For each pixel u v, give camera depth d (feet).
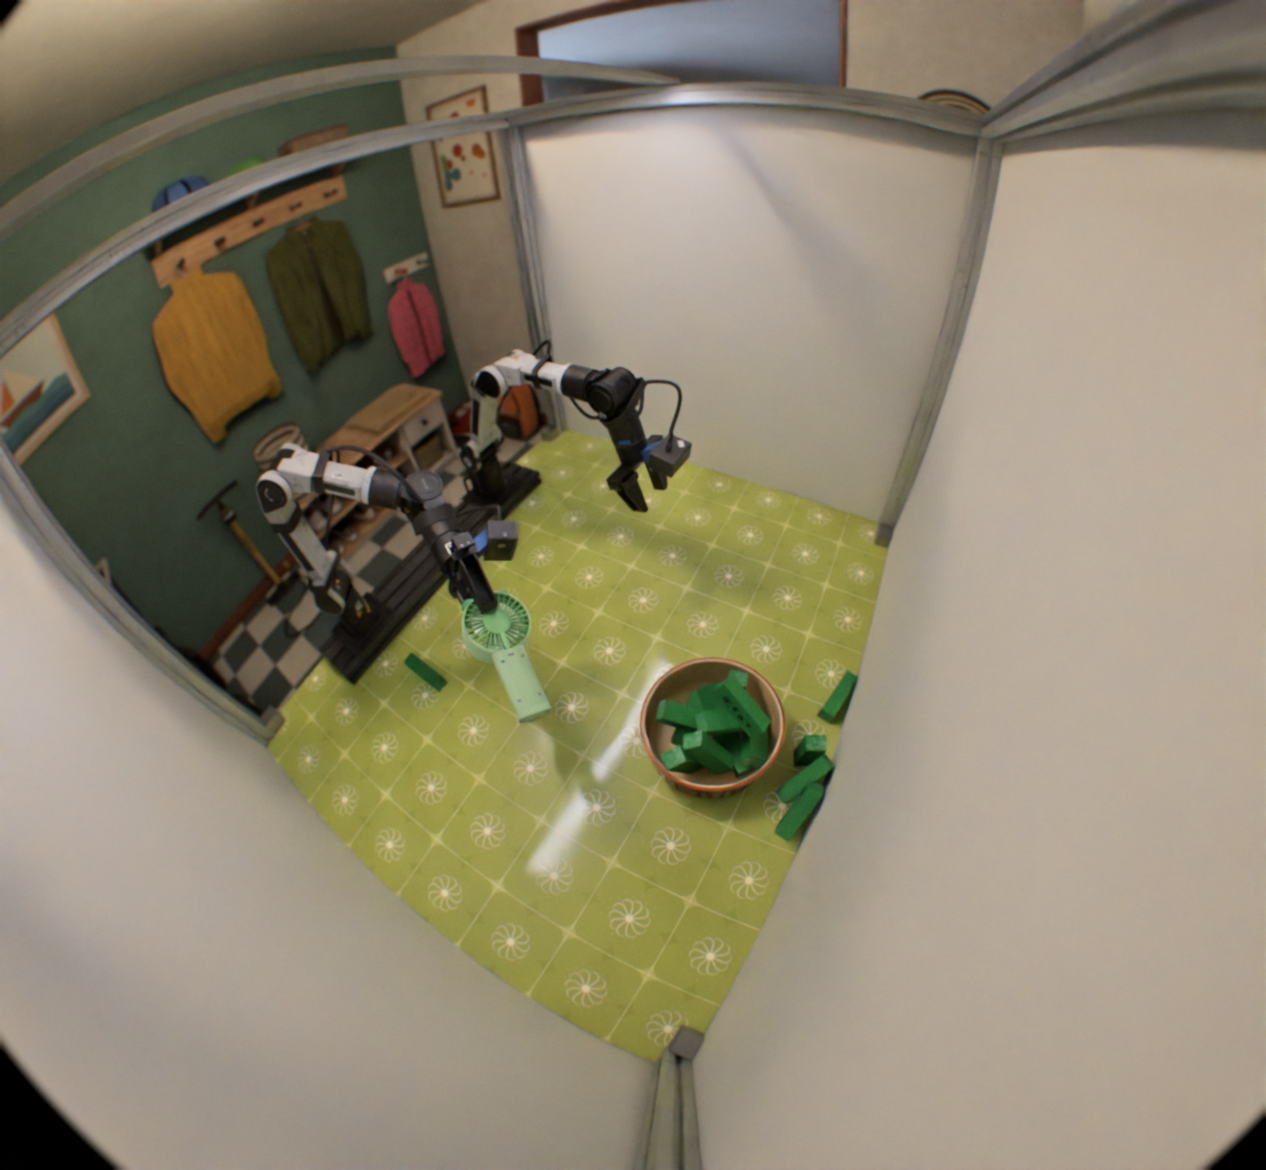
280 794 1.827
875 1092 0.314
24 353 1.595
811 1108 0.393
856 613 3.039
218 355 4.320
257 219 4.096
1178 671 0.282
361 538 6.941
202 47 1.397
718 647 2.919
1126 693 0.365
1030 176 1.046
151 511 4.081
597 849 2.084
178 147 2.422
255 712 4.415
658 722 2.561
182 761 1.110
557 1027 1.305
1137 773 0.289
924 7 2.224
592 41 6.658
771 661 2.831
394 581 3.183
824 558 3.387
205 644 5.261
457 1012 1.012
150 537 4.127
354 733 2.476
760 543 3.513
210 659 5.359
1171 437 0.372
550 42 6.318
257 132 3.346
